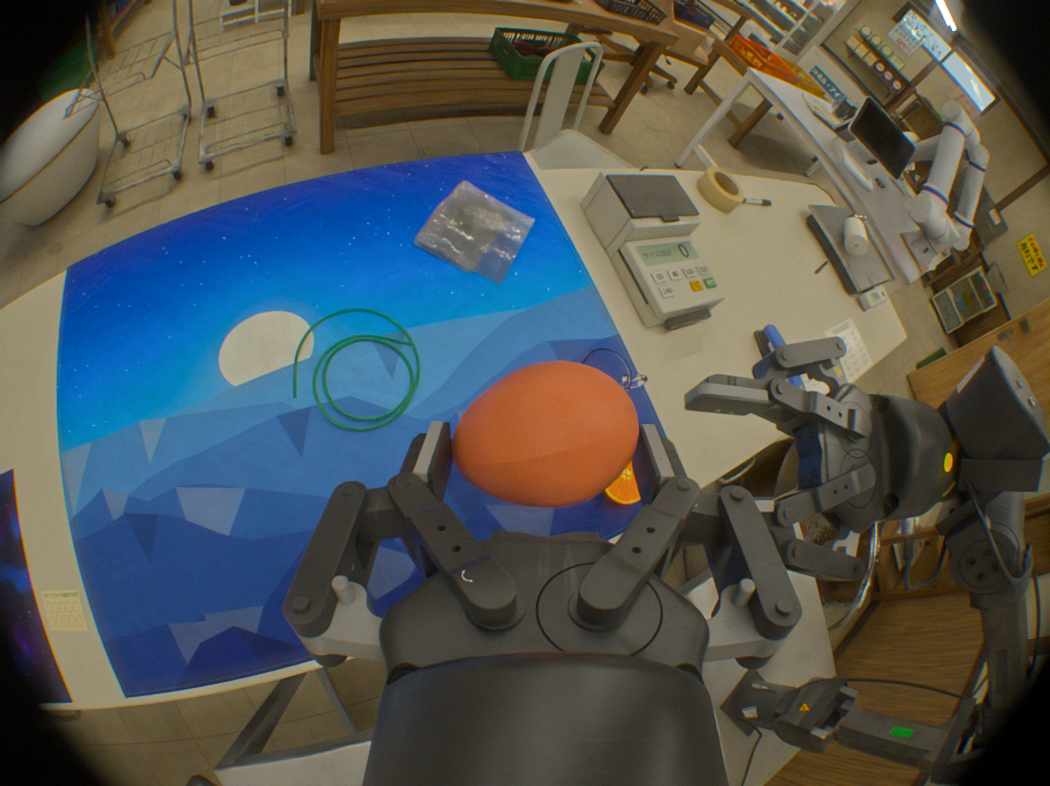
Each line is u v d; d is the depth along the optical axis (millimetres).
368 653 97
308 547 114
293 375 482
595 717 54
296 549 424
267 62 1703
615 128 2266
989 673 141
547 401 157
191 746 738
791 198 1142
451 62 1763
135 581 332
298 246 539
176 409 419
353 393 504
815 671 534
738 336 816
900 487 172
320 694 987
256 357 476
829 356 204
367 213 590
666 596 103
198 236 492
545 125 1266
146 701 278
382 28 2063
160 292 450
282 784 285
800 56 3931
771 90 1559
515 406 161
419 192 630
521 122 2025
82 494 332
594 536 126
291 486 445
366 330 534
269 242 527
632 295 740
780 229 1035
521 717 54
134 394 401
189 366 441
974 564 161
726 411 206
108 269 424
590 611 94
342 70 1543
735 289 863
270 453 448
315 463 463
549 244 670
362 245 570
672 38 1552
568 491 160
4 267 863
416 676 67
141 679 287
